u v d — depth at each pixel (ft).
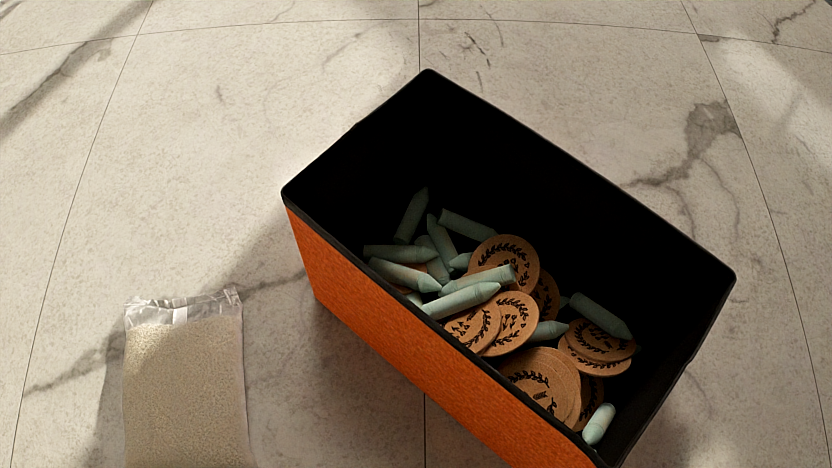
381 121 2.251
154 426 2.241
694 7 3.857
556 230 2.437
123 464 2.208
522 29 3.651
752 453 2.248
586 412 2.343
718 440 2.294
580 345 2.393
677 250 1.962
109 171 3.084
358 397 2.445
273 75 3.440
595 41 3.605
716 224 2.881
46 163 3.128
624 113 3.277
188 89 3.400
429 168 2.843
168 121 3.267
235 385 2.381
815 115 3.325
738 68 3.524
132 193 3.002
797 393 2.379
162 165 3.097
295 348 2.559
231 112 3.289
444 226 2.747
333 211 2.379
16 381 2.427
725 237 2.839
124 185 3.031
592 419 2.183
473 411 2.103
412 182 2.836
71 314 2.626
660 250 2.030
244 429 2.289
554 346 2.544
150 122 3.267
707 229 2.865
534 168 2.262
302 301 2.678
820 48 3.708
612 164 3.081
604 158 3.102
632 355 2.360
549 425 1.637
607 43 3.598
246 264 2.778
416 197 2.859
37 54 3.673
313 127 3.218
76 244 2.835
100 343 2.551
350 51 3.539
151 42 3.653
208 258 2.795
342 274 2.084
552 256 2.594
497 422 1.983
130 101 3.366
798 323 2.569
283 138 3.180
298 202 2.126
